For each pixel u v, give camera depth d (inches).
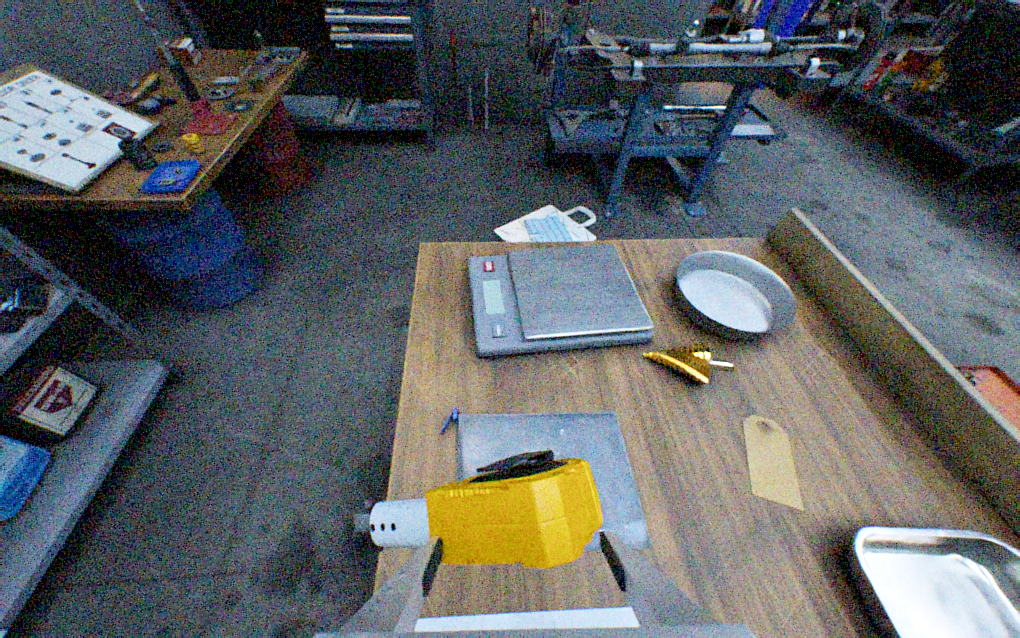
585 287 19.70
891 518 14.11
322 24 92.47
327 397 54.57
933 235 81.15
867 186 93.41
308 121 95.16
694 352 16.84
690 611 4.45
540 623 11.93
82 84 60.88
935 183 94.51
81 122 49.53
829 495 14.55
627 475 14.84
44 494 41.90
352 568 41.52
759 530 13.73
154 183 46.52
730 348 18.89
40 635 38.17
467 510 6.65
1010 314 67.06
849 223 83.59
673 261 23.03
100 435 46.05
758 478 14.86
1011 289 71.02
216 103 62.04
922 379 16.39
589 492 6.90
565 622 11.95
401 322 63.66
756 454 15.46
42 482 42.68
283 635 38.01
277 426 51.70
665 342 19.06
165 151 51.65
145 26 72.63
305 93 104.19
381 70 100.50
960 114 100.24
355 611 39.21
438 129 110.32
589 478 7.19
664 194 90.10
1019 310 67.68
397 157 99.42
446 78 102.56
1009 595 12.61
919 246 78.74
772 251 23.77
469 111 107.49
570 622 11.96
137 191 45.55
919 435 16.18
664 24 95.25
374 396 54.77
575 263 20.88
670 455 15.39
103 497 45.93
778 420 16.47
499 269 21.11
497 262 21.48
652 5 92.17
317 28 93.05
